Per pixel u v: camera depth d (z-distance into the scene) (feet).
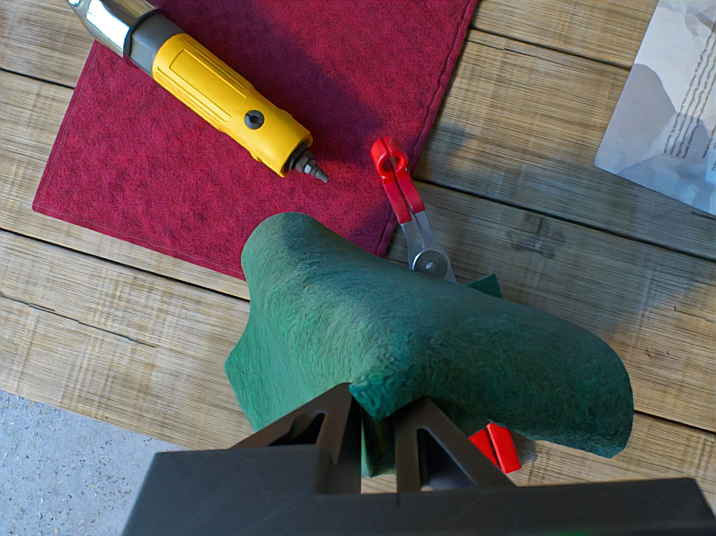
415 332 0.425
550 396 0.461
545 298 1.163
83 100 1.204
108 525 3.857
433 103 1.169
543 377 0.466
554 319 0.618
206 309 1.197
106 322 1.207
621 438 0.491
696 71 1.156
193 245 1.186
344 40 1.180
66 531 3.871
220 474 0.254
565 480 1.153
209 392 1.193
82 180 1.201
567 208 1.165
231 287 1.195
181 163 1.191
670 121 1.156
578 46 1.171
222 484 0.249
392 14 1.176
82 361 1.208
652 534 0.211
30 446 3.896
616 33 1.168
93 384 1.205
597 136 1.165
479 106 1.178
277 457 0.259
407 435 0.359
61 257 1.215
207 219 1.185
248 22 1.190
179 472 0.258
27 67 1.229
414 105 1.169
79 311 1.210
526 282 1.166
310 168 1.091
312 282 0.651
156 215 1.191
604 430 0.483
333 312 0.539
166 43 1.037
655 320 1.151
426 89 1.170
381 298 0.525
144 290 1.204
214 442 1.190
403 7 1.176
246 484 0.248
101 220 1.197
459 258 1.173
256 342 1.082
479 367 0.425
